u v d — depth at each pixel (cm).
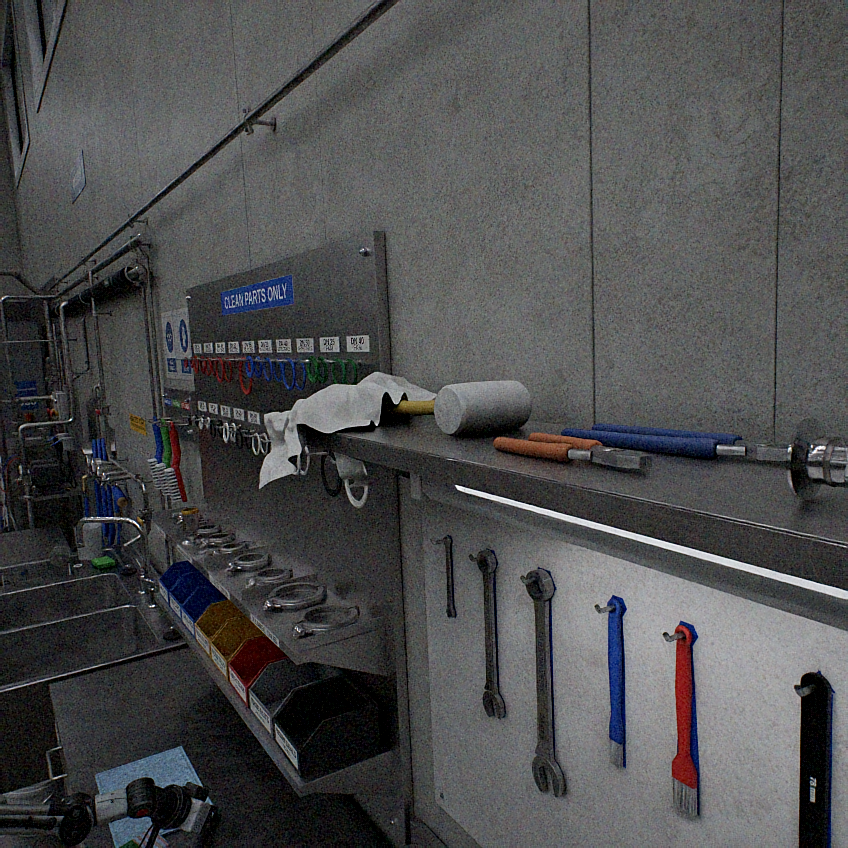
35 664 249.4
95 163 338.4
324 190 133.0
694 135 66.0
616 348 76.5
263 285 158.8
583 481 52.7
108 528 376.7
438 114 99.8
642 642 76.1
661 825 76.6
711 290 66.1
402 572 122.6
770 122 59.8
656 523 46.0
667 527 45.3
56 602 293.2
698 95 65.2
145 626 250.1
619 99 72.8
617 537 54.6
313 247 139.8
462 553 103.8
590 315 79.3
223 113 176.5
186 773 158.2
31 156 590.8
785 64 58.3
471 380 99.6
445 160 99.5
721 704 68.5
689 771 71.3
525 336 88.9
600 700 82.5
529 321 88.0
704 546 43.1
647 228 71.5
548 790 92.5
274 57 146.2
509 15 85.5
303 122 137.7
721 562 47.0
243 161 168.2
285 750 126.9
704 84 64.6
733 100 62.4
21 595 286.6
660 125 69.0
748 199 62.1
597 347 78.8
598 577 80.7
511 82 86.3
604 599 80.2
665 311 70.6
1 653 243.9
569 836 89.9
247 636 171.0
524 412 80.3
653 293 71.7
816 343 58.4
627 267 74.1
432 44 99.3
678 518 44.5
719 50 63.1
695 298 67.6
